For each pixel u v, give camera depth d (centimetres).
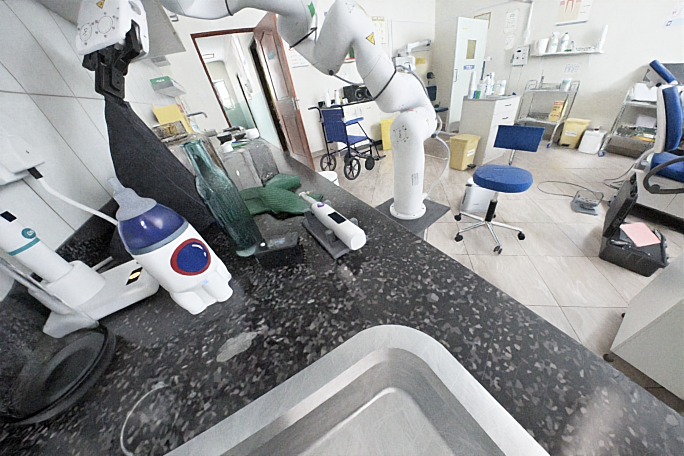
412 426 24.2
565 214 159.3
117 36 24.0
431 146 356.2
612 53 210.9
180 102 210.8
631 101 199.5
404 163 55.9
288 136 338.8
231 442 12.8
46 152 32.4
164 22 74.0
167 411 14.7
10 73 29.2
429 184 234.3
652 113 203.7
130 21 24.9
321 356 17.2
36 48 36.5
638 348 63.1
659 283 68.5
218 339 19.5
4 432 13.5
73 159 38.9
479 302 19.1
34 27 37.7
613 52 209.6
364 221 33.0
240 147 108.6
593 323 89.8
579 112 269.1
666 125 107.5
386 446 23.0
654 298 65.2
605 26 199.3
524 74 306.1
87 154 43.9
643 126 207.6
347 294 22.0
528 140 118.9
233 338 19.4
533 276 117.3
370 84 49.4
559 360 14.1
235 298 23.5
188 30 223.4
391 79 46.8
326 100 325.9
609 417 10.8
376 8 320.0
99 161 47.6
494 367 14.6
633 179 108.3
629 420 10.4
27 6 37.7
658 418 10.0
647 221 138.1
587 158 245.5
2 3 32.4
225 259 29.8
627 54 199.7
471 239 151.0
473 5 315.4
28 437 13.2
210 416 14.3
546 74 281.9
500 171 124.3
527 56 287.3
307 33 47.7
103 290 23.4
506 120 240.2
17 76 30.4
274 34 221.5
